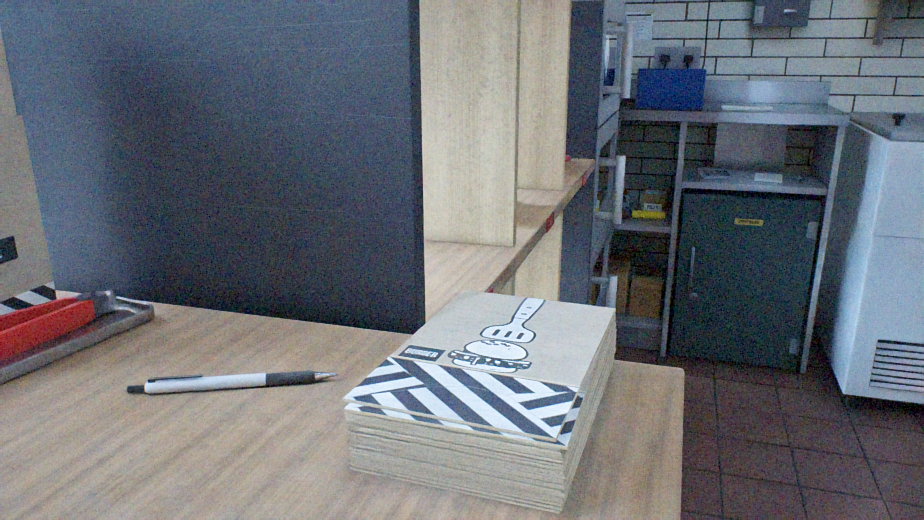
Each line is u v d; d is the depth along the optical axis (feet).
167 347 1.831
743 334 8.356
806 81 8.507
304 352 1.798
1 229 1.961
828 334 8.279
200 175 2.064
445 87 3.153
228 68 1.934
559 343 1.503
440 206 3.329
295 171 1.964
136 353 1.797
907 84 8.241
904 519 5.766
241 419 1.481
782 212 7.831
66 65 2.095
